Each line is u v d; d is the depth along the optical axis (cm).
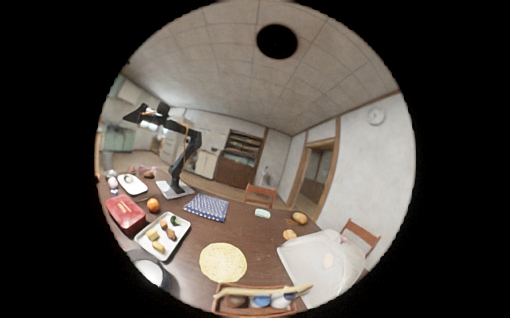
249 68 104.1
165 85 140.7
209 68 106.9
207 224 33.0
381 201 33.5
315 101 130.8
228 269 14.9
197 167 265.8
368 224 37.7
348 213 72.9
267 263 20.1
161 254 8.7
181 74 112.7
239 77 128.6
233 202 63.6
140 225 10.9
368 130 66.4
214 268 13.7
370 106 56.6
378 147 50.5
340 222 78.3
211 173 270.8
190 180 217.2
